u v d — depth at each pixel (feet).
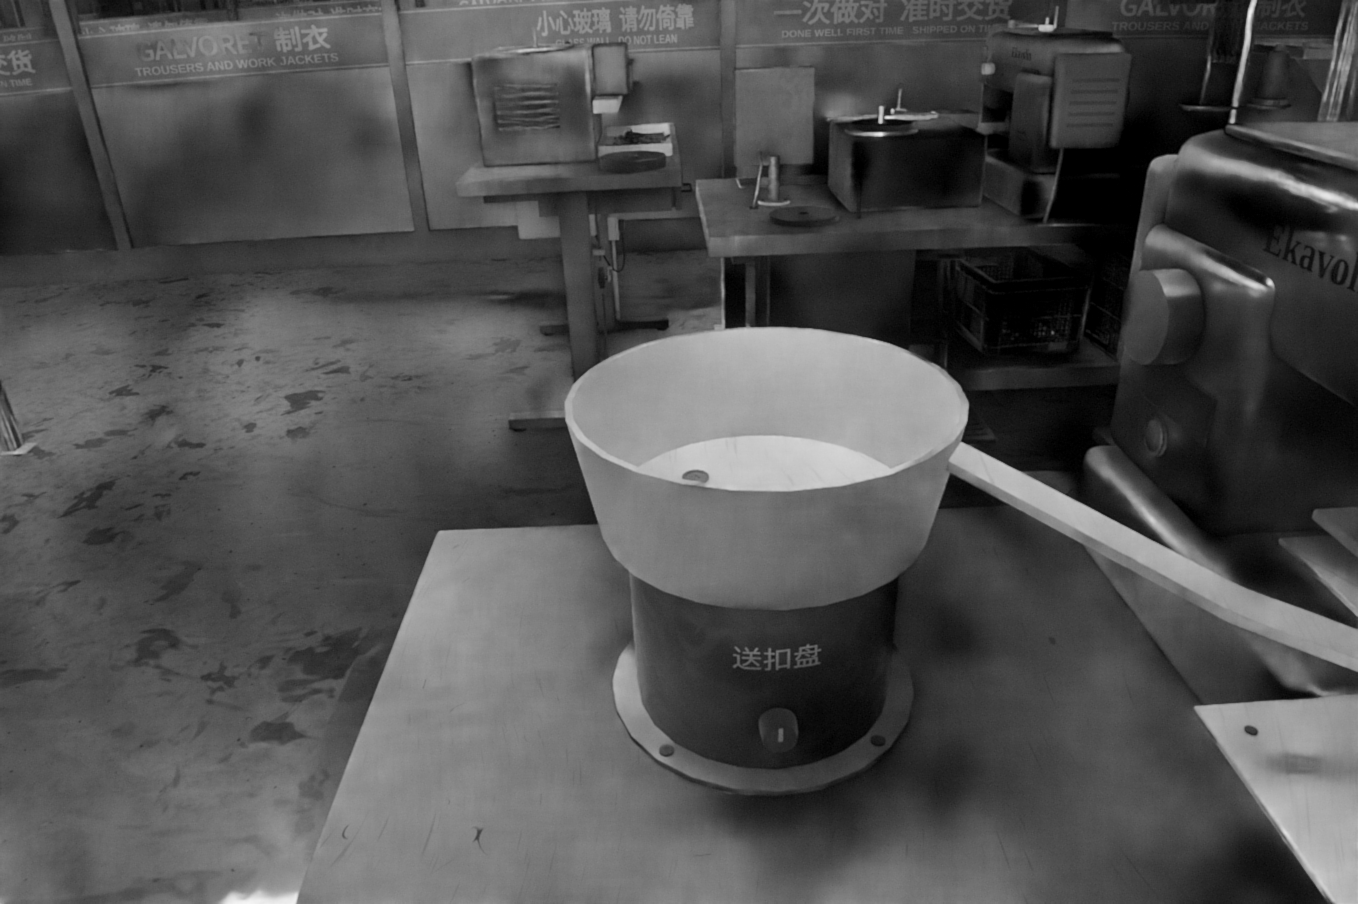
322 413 9.750
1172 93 14.253
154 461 8.870
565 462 8.499
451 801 1.778
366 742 1.929
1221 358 1.850
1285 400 1.803
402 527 7.565
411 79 13.996
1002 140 6.955
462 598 2.388
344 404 9.945
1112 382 7.158
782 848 1.650
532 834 1.700
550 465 8.457
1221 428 1.872
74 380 11.002
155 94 13.983
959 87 14.190
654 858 1.642
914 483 1.494
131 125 14.181
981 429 7.647
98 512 7.987
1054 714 1.919
